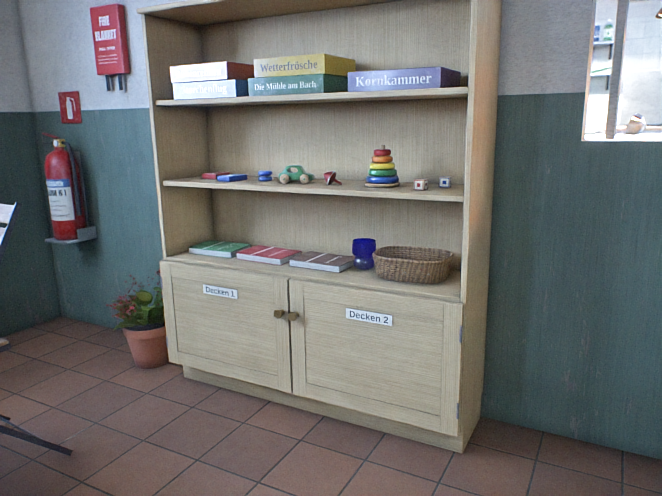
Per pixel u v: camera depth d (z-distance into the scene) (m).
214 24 2.107
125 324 2.243
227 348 2.010
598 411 1.729
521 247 1.737
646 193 1.539
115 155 2.537
